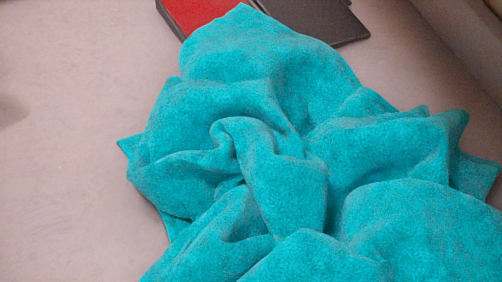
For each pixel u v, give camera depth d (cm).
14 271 85.4
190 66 94.6
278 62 95.5
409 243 82.9
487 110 98.8
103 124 95.1
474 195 89.6
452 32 102.0
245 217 83.2
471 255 84.0
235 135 85.3
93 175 91.7
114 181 91.4
